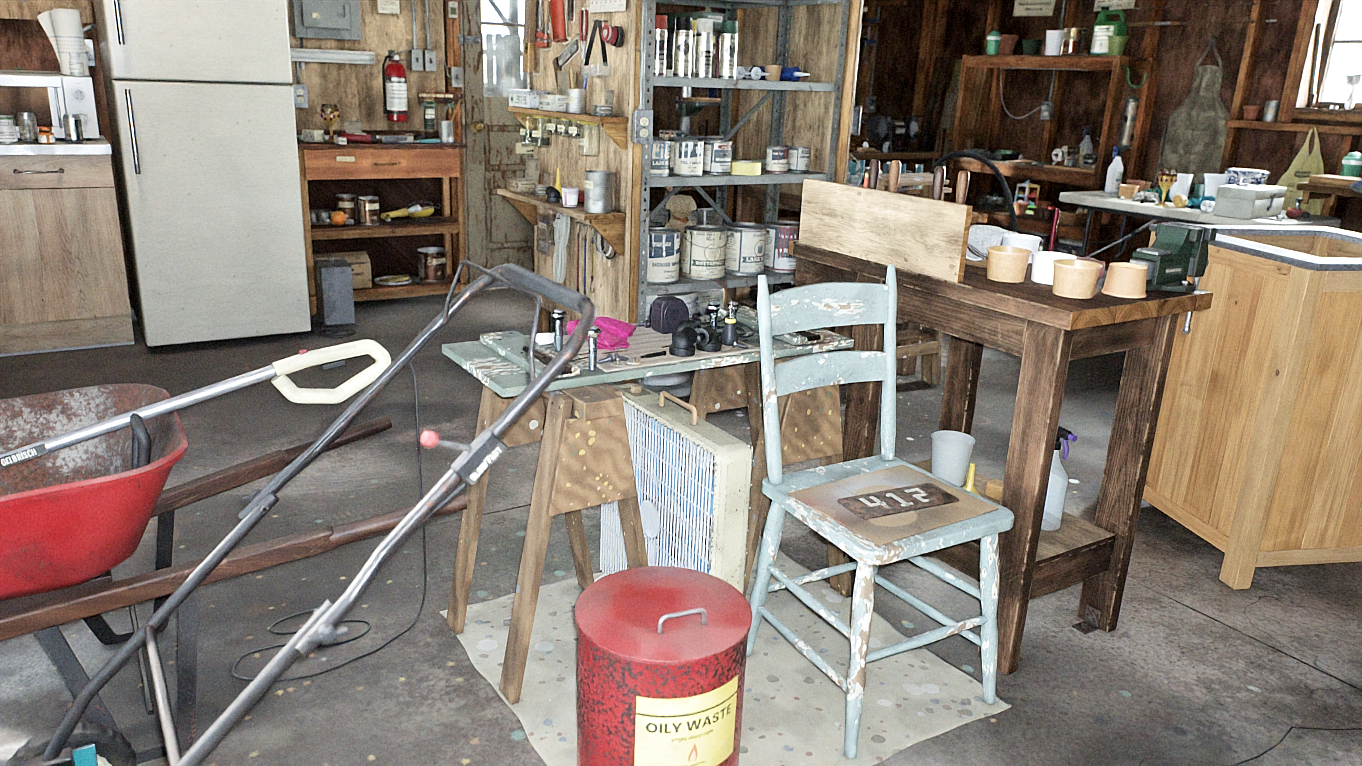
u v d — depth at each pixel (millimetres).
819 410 2280
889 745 1972
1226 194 4601
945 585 2616
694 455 2101
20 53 4454
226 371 4151
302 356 2037
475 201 5700
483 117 5587
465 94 5496
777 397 2251
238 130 4265
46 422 2029
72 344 4360
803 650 2048
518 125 5724
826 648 2302
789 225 4025
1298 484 2592
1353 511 2653
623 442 2011
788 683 2162
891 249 2327
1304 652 2368
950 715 2074
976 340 2173
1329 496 2623
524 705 2050
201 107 4165
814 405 2267
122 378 4008
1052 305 1981
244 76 4219
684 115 5982
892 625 2412
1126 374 2279
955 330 2221
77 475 2052
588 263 3783
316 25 4875
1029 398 2071
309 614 2356
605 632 1631
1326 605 2593
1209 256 2760
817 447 2310
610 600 1714
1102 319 1987
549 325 4301
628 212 3483
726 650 1609
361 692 2072
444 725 1980
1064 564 2270
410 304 5440
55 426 2037
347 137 4978
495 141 5671
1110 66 5566
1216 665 2299
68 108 4198
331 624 1280
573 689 2110
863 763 1917
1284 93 5220
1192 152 5694
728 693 1656
